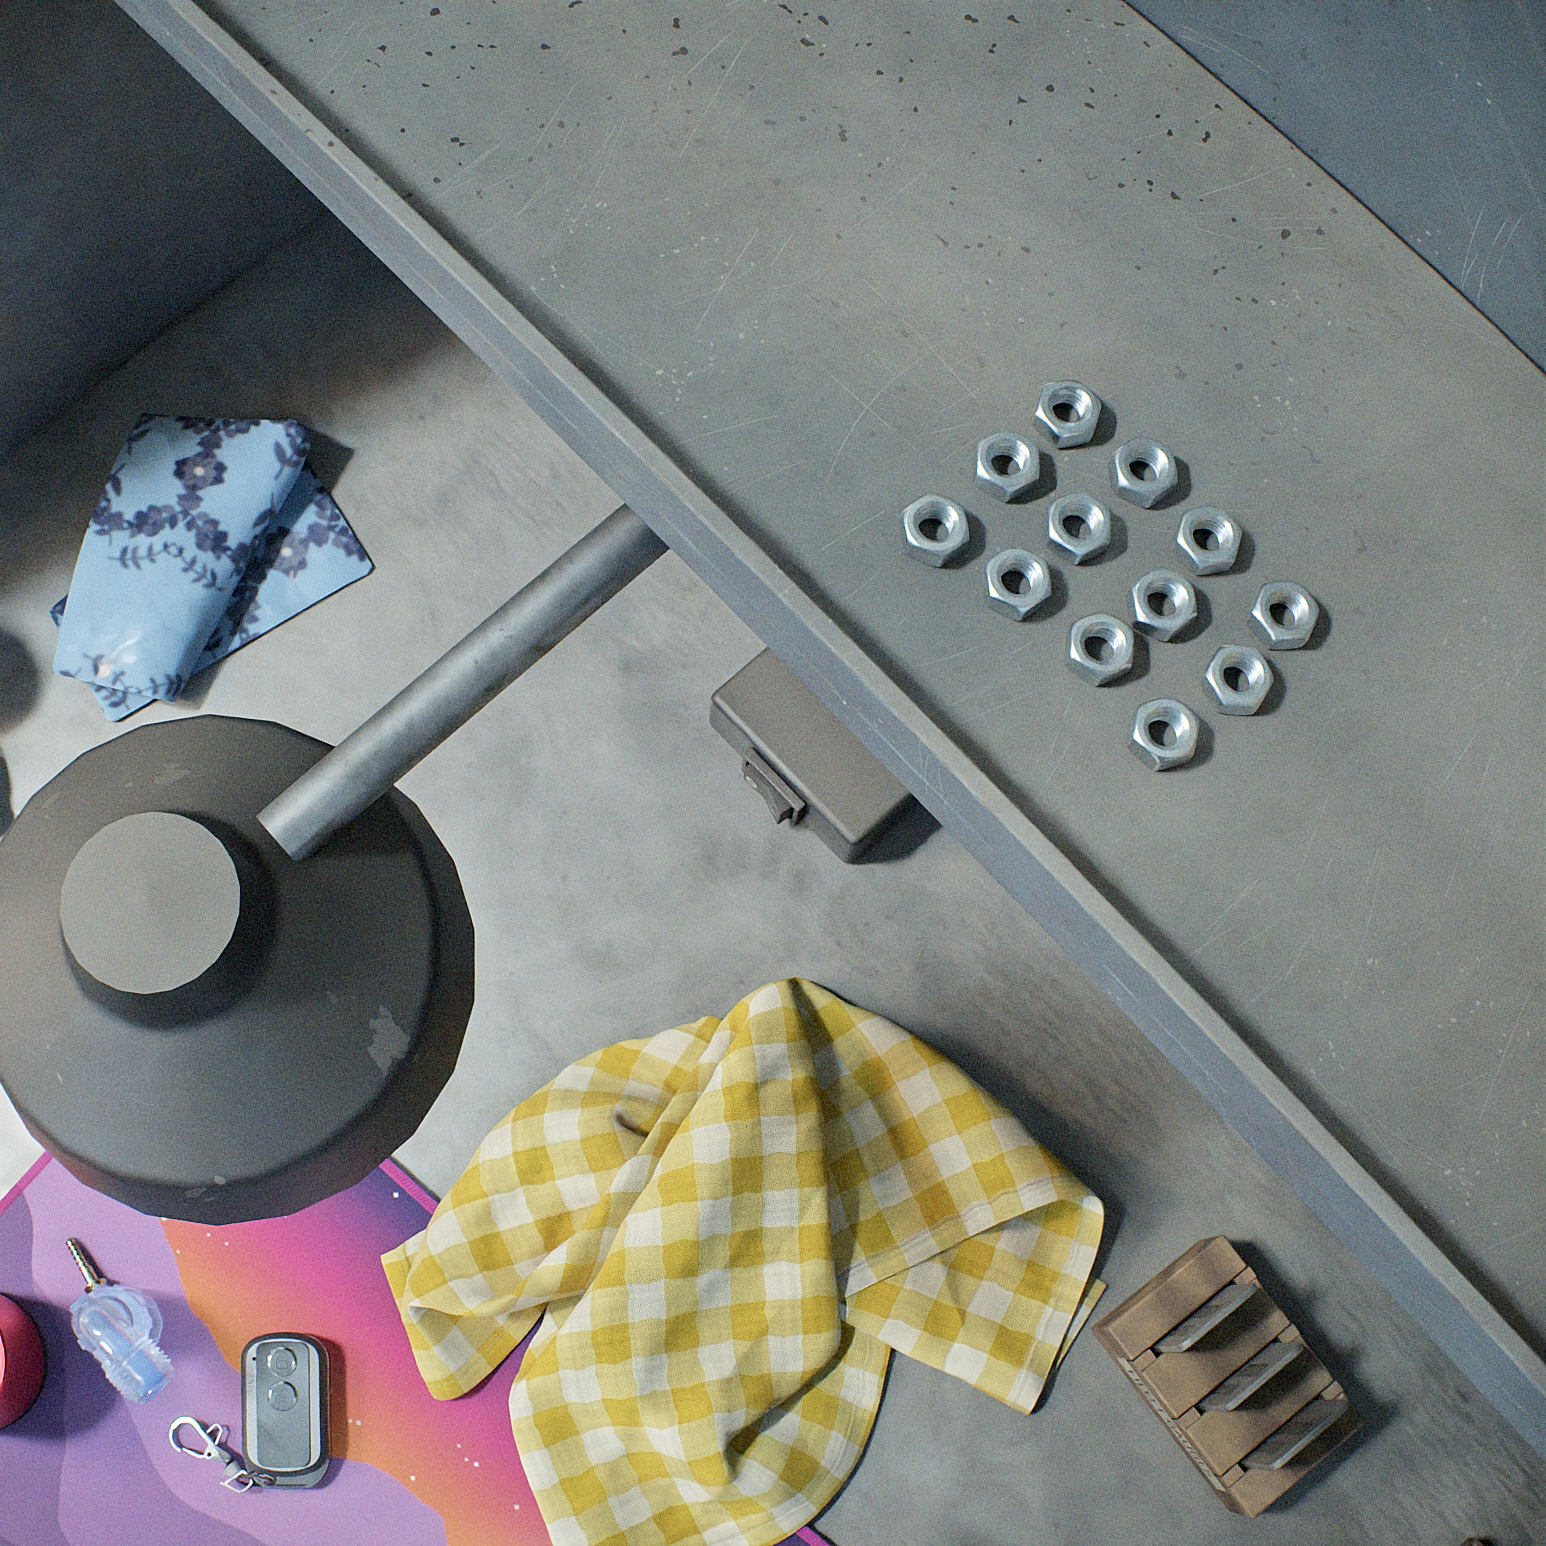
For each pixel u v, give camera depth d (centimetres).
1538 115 35.3
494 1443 75.7
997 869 37.8
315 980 42.5
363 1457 75.5
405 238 39.6
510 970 81.6
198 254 86.8
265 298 90.4
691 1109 77.5
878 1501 75.8
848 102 42.0
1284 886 37.2
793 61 42.3
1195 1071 36.6
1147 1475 76.1
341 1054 43.0
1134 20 42.9
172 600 82.9
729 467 39.5
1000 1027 81.2
